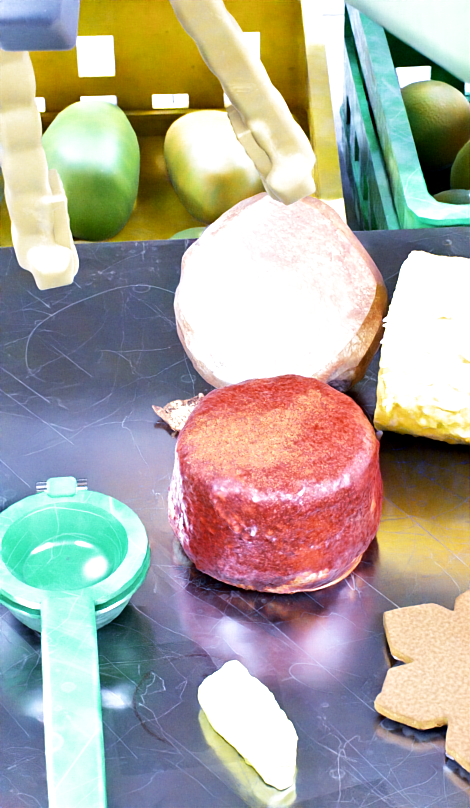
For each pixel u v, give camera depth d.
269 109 0.747
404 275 0.938
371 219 1.451
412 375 0.928
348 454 0.882
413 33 0.401
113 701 0.854
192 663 0.870
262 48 1.562
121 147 1.490
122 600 0.860
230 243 0.979
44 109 1.595
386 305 0.976
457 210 1.247
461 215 1.243
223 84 0.735
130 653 0.874
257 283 0.973
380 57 1.386
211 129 1.499
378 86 1.358
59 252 0.766
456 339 0.921
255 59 0.737
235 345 0.968
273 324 0.968
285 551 0.877
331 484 0.870
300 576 0.887
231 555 0.884
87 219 1.458
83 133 1.486
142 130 1.606
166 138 1.531
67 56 1.562
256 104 0.743
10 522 0.886
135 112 1.592
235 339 0.969
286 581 0.888
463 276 0.938
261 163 0.763
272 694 0.856
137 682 0.862
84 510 0.895
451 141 1.519
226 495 0.870
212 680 0.843
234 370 0.966
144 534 0.880
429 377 0.925
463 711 0.835
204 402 0.911
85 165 1.465
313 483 0.868
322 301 0.968
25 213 0.752
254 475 0.870
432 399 0.930
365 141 1.458
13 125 0.722
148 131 1.606
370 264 0.972
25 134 0.726
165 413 0.992
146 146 1.598
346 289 0.967
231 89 0.736
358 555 0.901
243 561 0.883
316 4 1.504
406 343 0.925
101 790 0.775
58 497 0.898
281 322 0.968
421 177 1.275
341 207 1.303
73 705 0.803
